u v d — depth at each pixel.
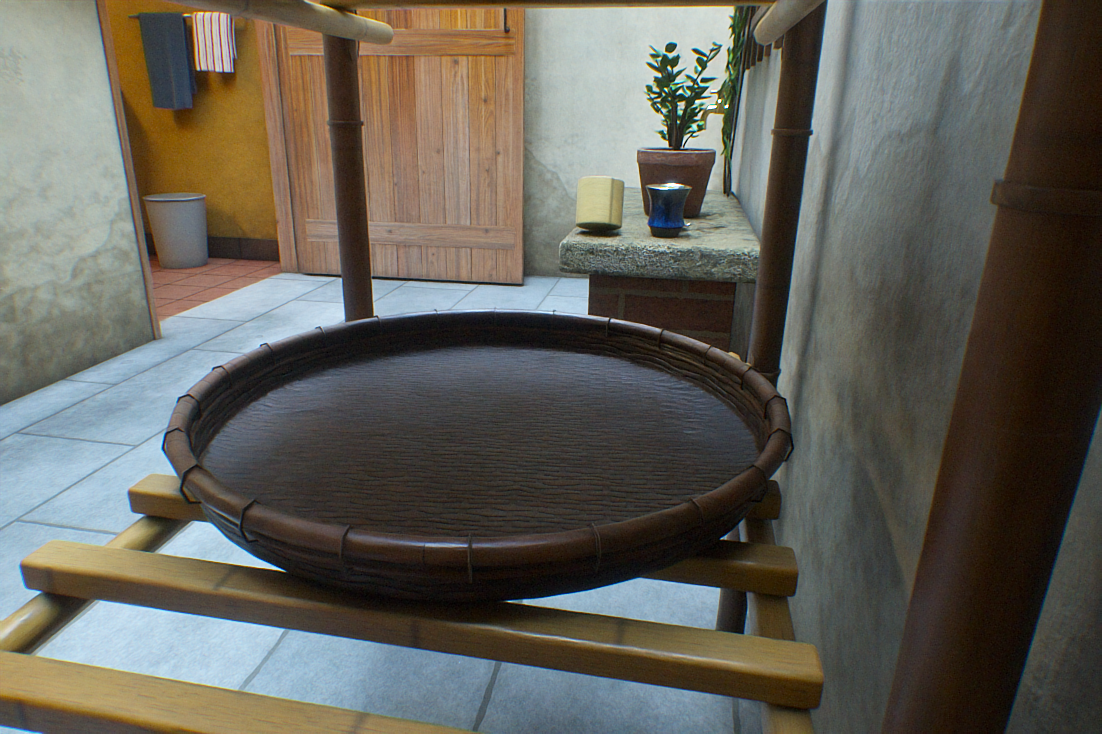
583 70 2.835
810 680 0.363
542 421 0.636
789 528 0.845
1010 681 0.241
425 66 2.719
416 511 0.492
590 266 1.305
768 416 0.578
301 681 0.916
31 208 1.767
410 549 0.379
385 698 0.892
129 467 1.446
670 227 1.331
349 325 0.758
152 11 3.086
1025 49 0.337
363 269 0.913
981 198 0.374
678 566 0.461
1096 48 0.180
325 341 0.738
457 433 0.610
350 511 0.491
